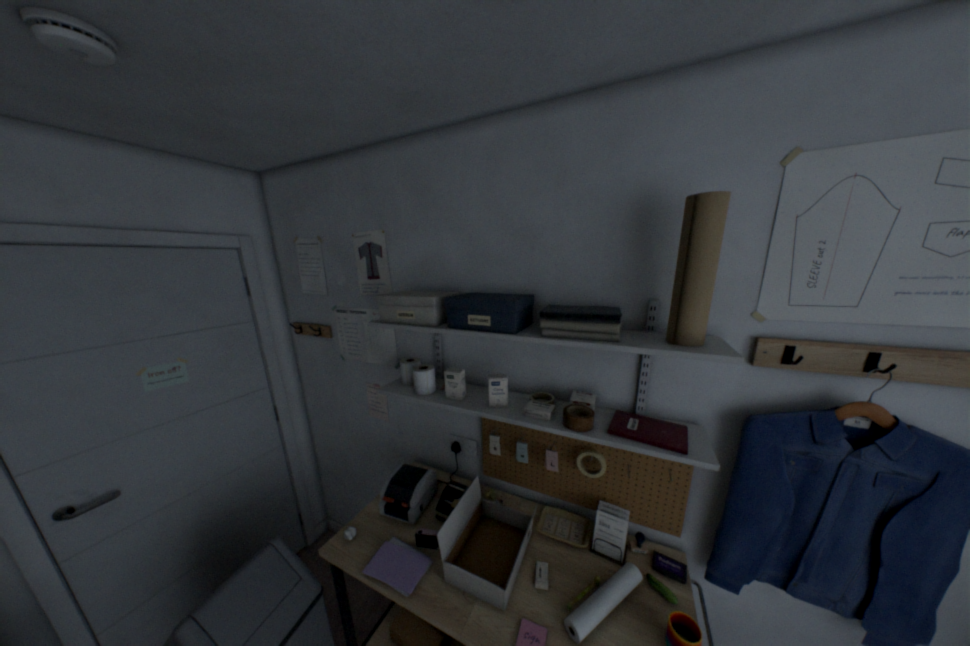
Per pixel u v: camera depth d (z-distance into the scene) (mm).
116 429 1239
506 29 641
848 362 768
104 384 1199
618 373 1043
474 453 1415
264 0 559
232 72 765
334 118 1018
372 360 1573
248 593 1055
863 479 766
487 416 1058
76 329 1125
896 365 685
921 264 687
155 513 1371
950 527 720
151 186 1261
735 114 760
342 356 1676
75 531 1168
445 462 1528
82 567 1193
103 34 624
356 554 1099
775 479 847
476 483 1203
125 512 1285
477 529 1186
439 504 1246
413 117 1023
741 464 885
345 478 1975
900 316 720
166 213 1309
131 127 1053
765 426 839
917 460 721
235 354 1594
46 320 1065
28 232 1006
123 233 1193
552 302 1083
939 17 599
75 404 1139
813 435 796
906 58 628
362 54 709
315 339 1748
